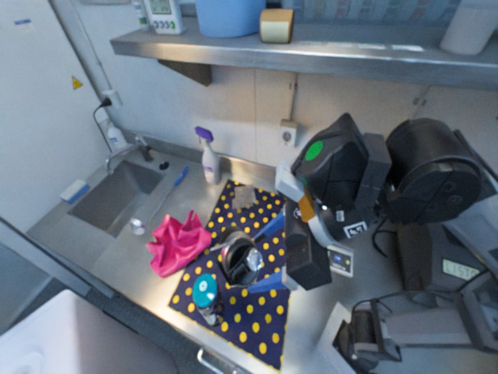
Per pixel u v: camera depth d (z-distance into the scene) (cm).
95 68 102.3
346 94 63.4
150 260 73.8
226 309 61.8
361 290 63.4
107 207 109.3
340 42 36.6
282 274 26.2
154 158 113.9
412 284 59.5
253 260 30.7
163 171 106.1
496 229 17.3
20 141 84.0
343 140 17.5
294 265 23.6
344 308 59.4
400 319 38.5
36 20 82.5
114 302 152.3
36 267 157.5
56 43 89.9
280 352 54.4
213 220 83.8
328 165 18.5
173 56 44.5
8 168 81.9
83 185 97.7
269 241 76.1
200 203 90.3
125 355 72.8
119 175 113.5
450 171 14.5
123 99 108.0
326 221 23.3
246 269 31.8
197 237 73.3
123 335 78.5
